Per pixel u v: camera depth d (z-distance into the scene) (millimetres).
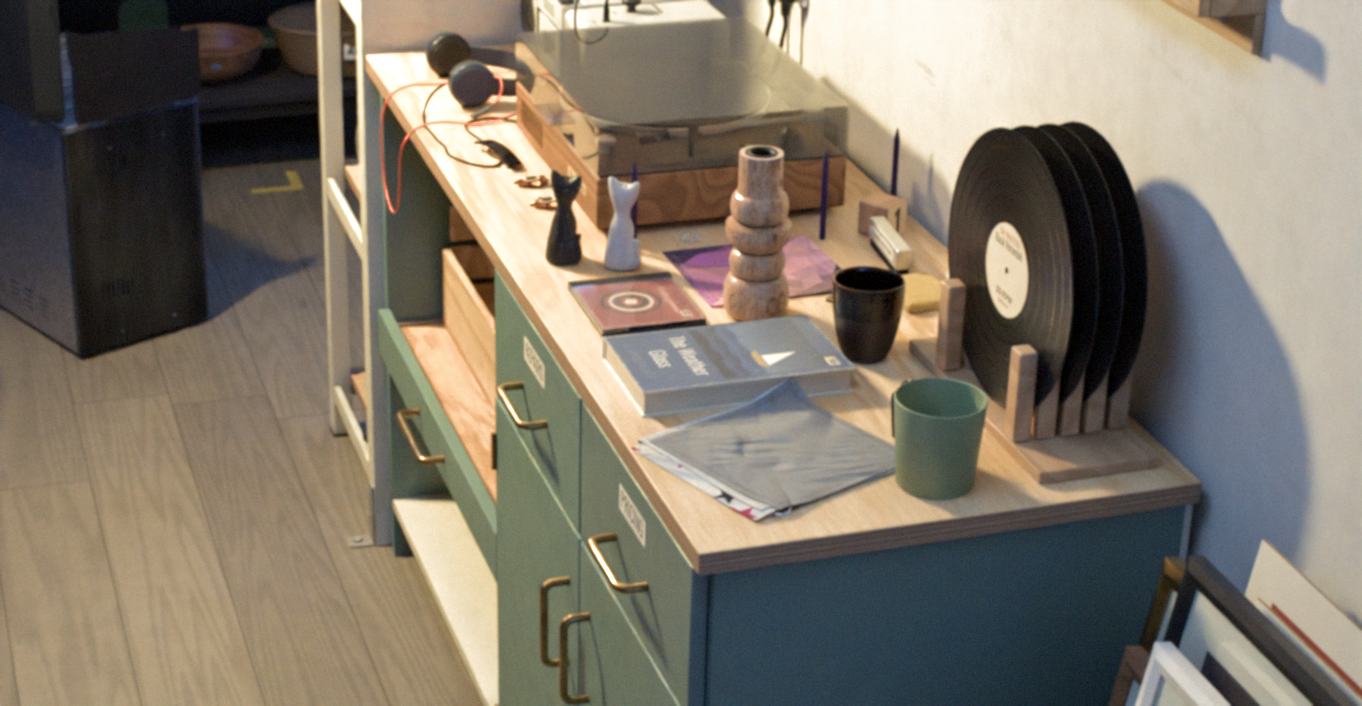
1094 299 2432
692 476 2467
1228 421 2448
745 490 2437
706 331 2726
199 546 4060
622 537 2588
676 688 2453
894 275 2731
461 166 3274
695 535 2359
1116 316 2449
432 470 4003
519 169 3268
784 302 2816
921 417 2395
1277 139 2299
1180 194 2494
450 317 3821
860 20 3277
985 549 2442
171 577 3963
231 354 4758
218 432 4448
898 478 2453
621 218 2938
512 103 3516
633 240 2949
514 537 3082
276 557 4034
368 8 3698
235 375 4672
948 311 2648
